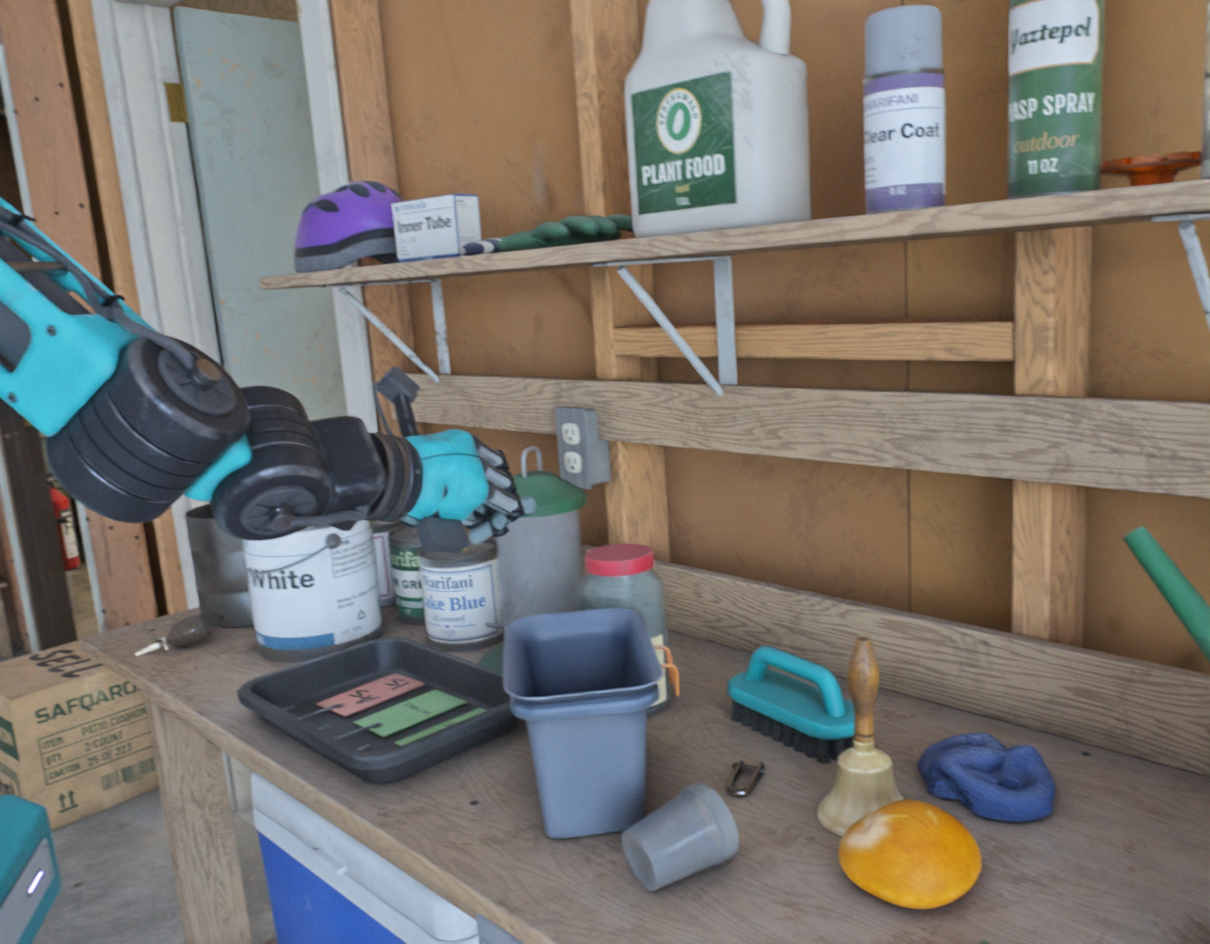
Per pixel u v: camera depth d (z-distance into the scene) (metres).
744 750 1.017
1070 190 0.771
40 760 2.669
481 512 0.794
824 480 1.283
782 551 1.353
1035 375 0.975
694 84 0.990
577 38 1.321
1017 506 1.013
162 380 0.538
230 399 0.572
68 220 2.809
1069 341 0.984
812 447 1.150
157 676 1.330
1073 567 1.044
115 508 0.557
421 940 1.186
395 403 0.754
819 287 1.235
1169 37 0.920
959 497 1.154
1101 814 0.860
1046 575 1.006
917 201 0.862
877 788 0.852
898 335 1.073
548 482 1.217
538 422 1.492
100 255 2.975
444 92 1.684
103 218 2.902
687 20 1.005
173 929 2.246
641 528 1.455
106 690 2.778
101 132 2.598
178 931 2.237
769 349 1.197
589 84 1.321
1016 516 1.016
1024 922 0.729
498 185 1.630
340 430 0.672
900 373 1.178
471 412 1.607
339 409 2.793
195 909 1.603
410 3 1.704
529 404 1.499
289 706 1.198
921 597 1.214
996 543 1.132
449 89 1.673
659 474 1.469
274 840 1.458
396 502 0.686
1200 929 0.709
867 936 0.725
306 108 2.645
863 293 1.193
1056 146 0.766
